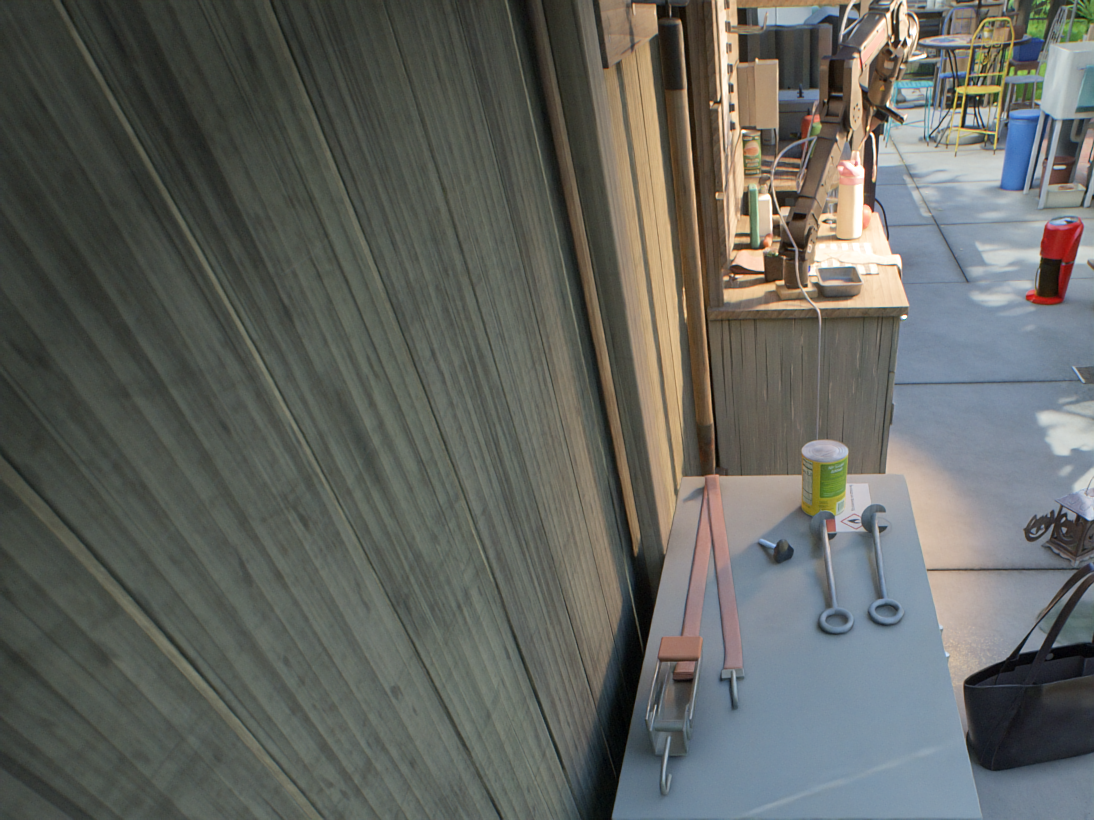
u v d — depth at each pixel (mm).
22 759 248
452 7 568
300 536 380
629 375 936
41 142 261
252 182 356
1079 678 1638
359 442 433
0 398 244
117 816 280
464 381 570
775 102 2014
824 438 1971
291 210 381
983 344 3801
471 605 584
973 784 811
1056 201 5662
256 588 349
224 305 334
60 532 266
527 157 719
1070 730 1721
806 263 1735
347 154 428
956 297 4327
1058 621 1536
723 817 788
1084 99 5151
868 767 831
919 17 8807
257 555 350
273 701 359
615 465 1061
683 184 1254
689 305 1394
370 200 448
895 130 8275
